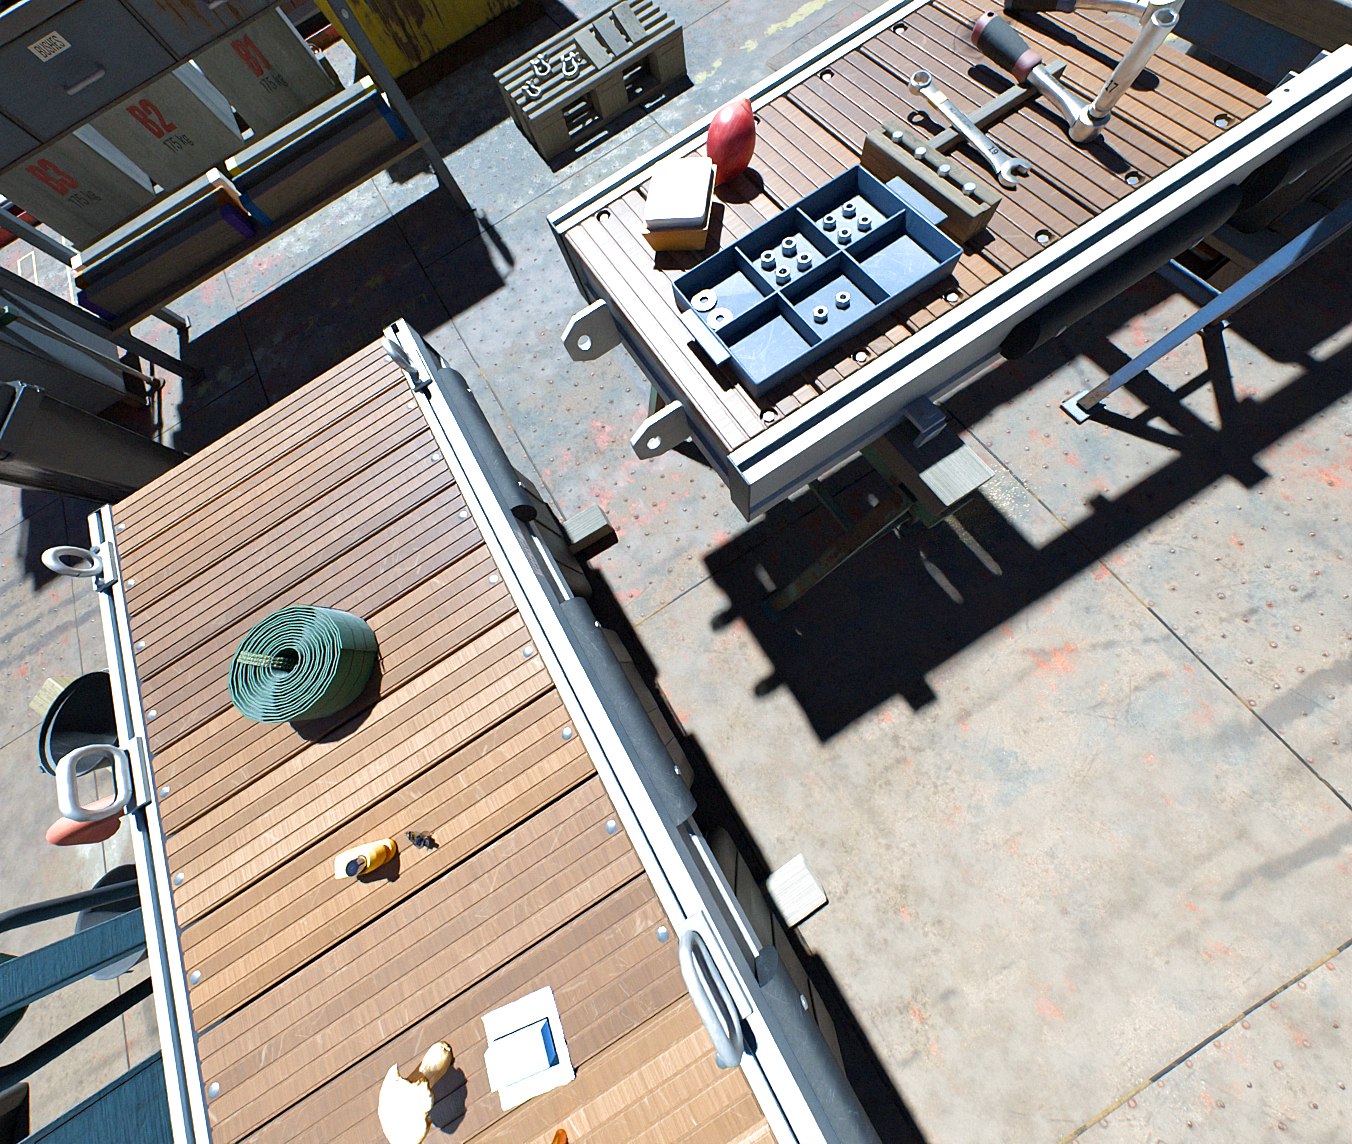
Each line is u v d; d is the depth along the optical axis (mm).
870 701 1069
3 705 1463
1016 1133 834
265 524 729
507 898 523
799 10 1785
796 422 472
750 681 1124
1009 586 1090
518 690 589
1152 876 903
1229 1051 820
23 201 1815
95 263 1487
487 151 1848
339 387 786
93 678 1129
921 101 566
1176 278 1024
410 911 536
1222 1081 811
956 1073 869
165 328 1860
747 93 618
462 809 558
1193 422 1128
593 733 561
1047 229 488
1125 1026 850
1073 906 909
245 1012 534
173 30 1107
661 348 525
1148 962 869
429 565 661
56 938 1222
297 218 1511
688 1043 460
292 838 582
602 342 651
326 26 2435
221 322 1815
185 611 709
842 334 467
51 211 1871
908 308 488
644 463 1339
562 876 520
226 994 542
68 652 1481
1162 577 1045
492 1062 464
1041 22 571
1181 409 1141
